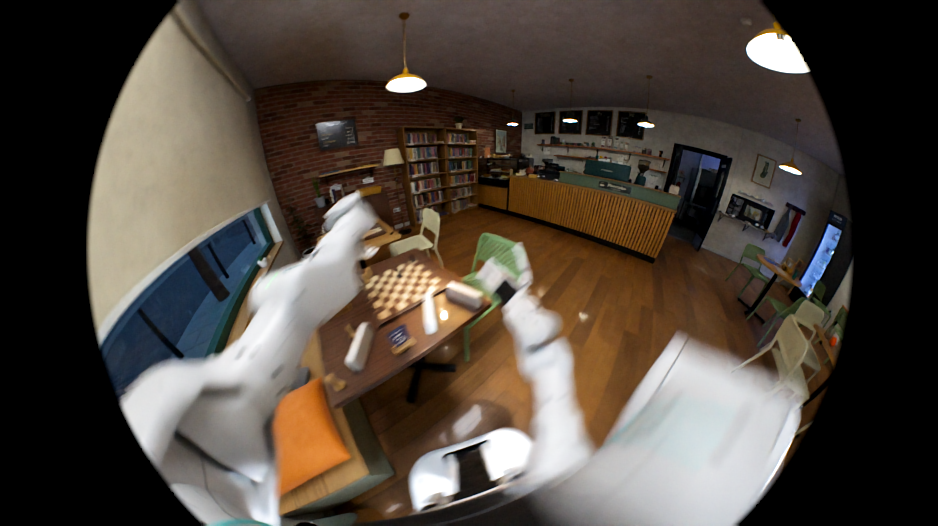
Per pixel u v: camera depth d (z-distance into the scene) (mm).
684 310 1238
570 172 2643
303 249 2365
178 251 236
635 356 1002
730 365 560
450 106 3220
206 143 405
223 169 612
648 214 1939
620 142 3180
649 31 613
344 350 510
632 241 2244
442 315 676
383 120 2523
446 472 397
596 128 3448
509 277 500
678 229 3349
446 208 3994
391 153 2520
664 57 831
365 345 511
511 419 808
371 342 553
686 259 2080
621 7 511
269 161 1593
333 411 520
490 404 900
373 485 414
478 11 917
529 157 4975
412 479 364
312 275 187
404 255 1097
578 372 1011
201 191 402
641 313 1354
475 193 4373
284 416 362
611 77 1727
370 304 702
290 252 1915
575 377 983
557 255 2430
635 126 2751
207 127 385
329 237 296
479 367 1134
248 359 90
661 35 579
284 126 1555
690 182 3229
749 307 846
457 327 625
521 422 785
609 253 2418
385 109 2456
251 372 85
